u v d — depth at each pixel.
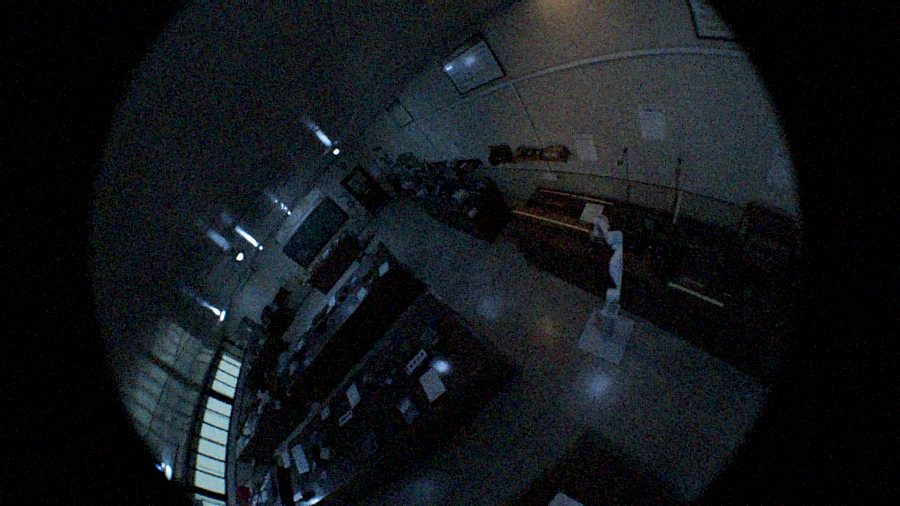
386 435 1.596
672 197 1.210
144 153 0.120
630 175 1.461
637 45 0.633
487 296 3.161
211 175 0.438
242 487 1.478
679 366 1.103
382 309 3.714
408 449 1.604
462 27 1.215
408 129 3.927
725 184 0.693
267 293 7.243
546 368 2.009
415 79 2.456
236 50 0.177
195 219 0.493
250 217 1.510
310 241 7.781
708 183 0.829
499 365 1.769
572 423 1.457
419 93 2.695
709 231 0.967
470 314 3.128
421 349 2.125
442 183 4.587
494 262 3.512
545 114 1.692
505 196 3.550
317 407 3.531
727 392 0.573
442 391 1.669
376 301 3.605
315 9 0.240
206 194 0.479
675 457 0.598
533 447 1.491
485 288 3.281
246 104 0.356
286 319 7.503
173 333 0.718
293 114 0.710
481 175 3.554
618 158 1.445
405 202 7.849
